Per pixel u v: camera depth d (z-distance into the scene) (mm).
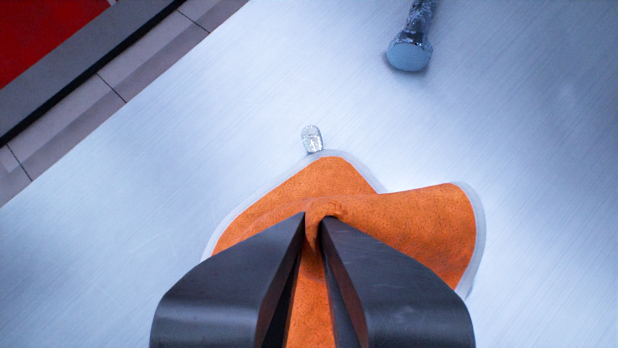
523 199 190
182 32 1640
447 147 209
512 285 174
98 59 1564
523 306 169
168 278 204
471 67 229
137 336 193
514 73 222
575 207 184
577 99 208
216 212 216
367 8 266
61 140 1488
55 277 216
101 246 220
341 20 265
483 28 240
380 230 135
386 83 235
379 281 81
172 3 1687
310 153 223
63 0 1352
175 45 1612
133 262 212
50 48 1413
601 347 158
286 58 258
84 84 1605
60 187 244
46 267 220
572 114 205
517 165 198
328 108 234
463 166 203
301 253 139
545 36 230
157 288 203
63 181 246
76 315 204
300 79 248
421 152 211
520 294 172
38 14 1323
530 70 221
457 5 252
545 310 167
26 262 224
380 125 223
